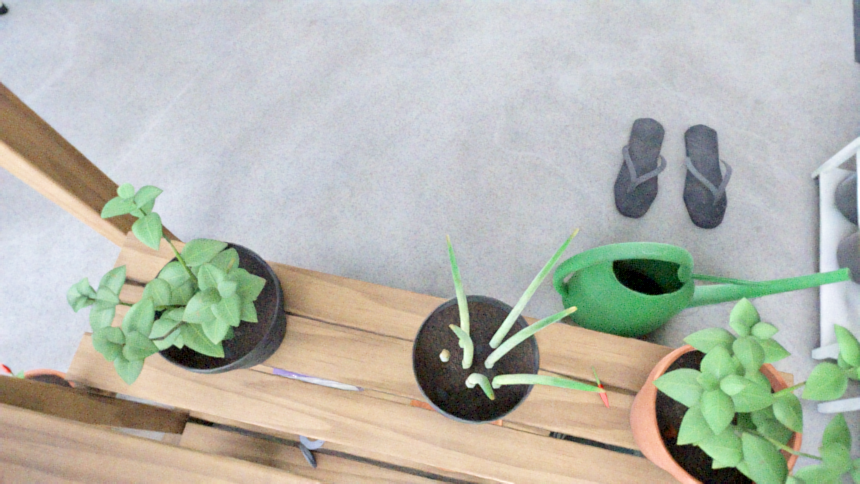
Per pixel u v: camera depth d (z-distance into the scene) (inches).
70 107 51.00
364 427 26.49
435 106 51.85
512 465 26.07
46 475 11.73
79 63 52.60
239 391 26.92
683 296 39.07
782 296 46.43
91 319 19.82
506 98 52.30
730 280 38.91
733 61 54.24
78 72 52.26
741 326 18.54
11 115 26.04
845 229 47.02
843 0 57.06
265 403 26.76
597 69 53.60
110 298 18.99
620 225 48.25
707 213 48.20
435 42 54.25
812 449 42.45
